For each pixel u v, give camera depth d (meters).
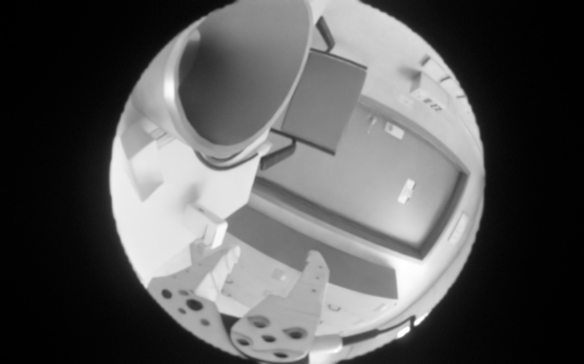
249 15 0.059
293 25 0.065
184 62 0.087
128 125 0.064
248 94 0.090
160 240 0.143
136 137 0.060
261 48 0.083
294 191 1.577
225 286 1.385
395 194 1.339
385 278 1.183
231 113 0.084
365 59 0.845
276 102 0.087
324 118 0.792
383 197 1.375
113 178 0.056
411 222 1.342
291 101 0.793
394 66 0.720
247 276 1.227
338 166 1.424
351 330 1.147
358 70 0.676
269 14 0.058
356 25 0.465
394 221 1.389
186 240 0.199
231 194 0.288
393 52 0.559
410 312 1.235
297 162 1.508
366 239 1.341
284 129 0.846
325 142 0.830
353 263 1.292
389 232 1.424
